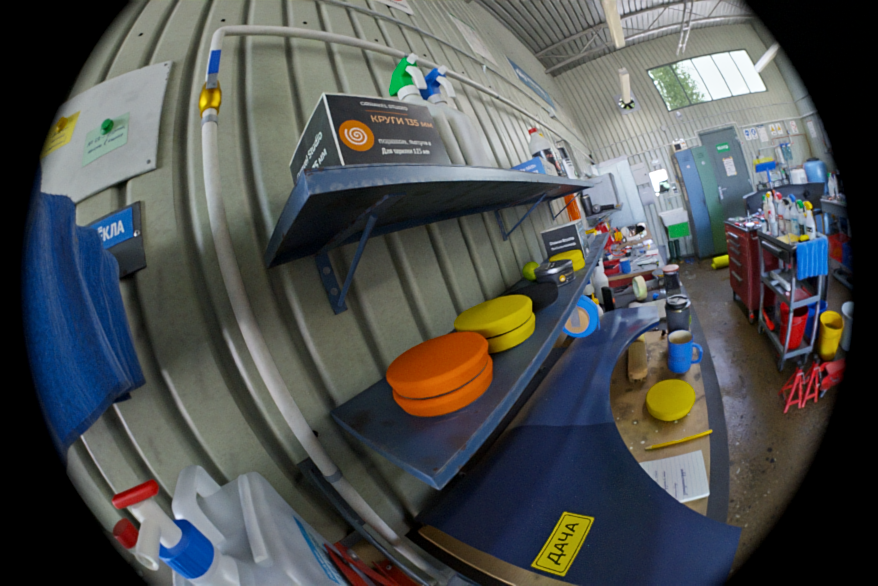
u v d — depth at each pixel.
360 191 0.229
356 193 0.230
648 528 0.128
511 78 1.343
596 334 0.657
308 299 0.358
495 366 0.326
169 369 0.193
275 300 0.328
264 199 0.326
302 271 0.358
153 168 0.183
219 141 0.267
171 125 0.197
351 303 0.419
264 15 0.284
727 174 2.072
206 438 0.205
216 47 0.194
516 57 1.752
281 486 0.256
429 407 0.252
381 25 0.568
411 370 0.286
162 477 0.129
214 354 0.249
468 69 0.898
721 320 1.391
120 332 0.125
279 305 0.334
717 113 1.757
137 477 0.094
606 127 3.397
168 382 0.190
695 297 1.990
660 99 2.463
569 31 2.186
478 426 0.220
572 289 0.503
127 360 0.125
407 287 0.508
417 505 0.407
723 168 2.097
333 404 0.364
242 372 0.272
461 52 0.878
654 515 0.138
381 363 0.440
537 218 1.008
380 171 0.186
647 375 0.522
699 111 2.018
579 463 0.291
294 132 0.363
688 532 0.083
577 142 2.710
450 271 0.589
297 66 0.367
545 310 0.452
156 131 0.175
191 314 0.231
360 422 0.289
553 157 0.778
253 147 0.314
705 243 2.524
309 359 0.353
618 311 0.730
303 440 0.266
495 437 0.526
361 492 0.341
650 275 1.323
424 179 0.219
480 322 0.370
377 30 0.543
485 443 0.517
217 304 0.262
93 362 0.053
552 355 0.786
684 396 0.356
